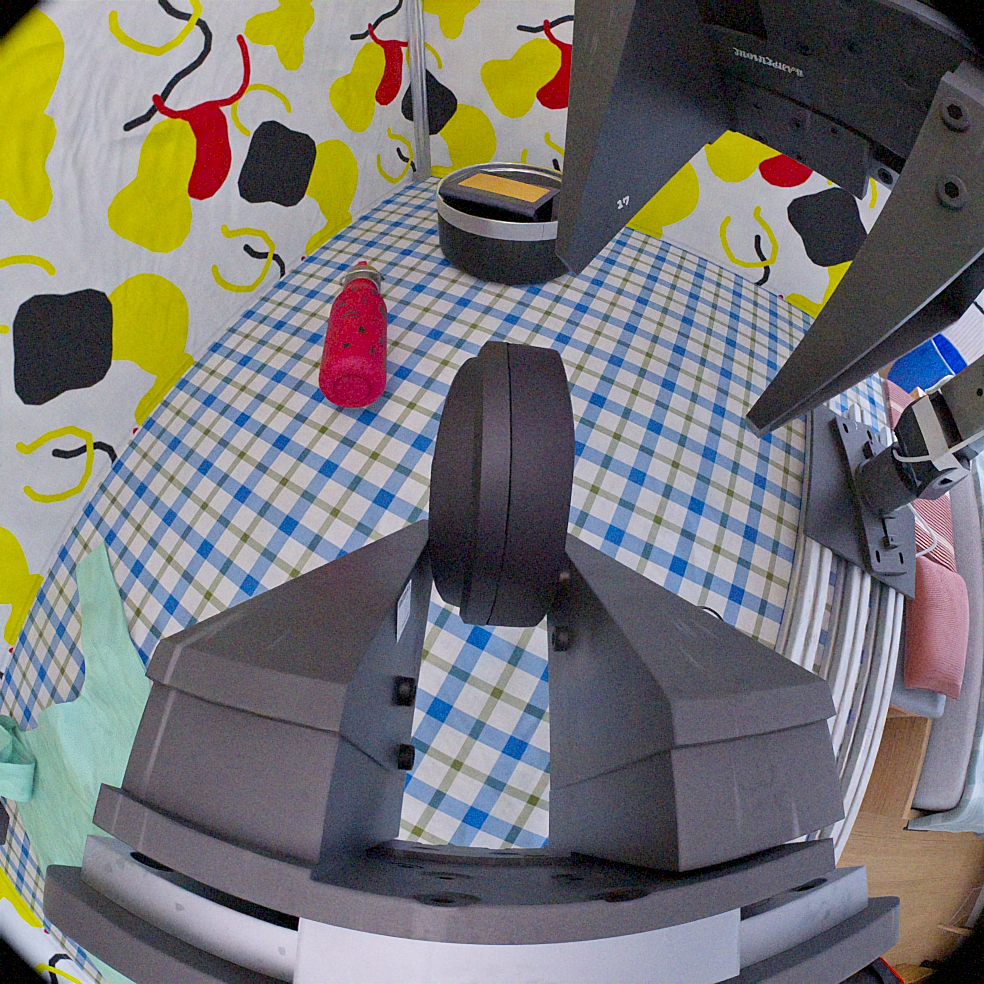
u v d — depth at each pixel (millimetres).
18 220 152
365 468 381
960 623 549
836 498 337
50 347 247
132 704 267
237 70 250
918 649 571
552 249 442
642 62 67
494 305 480
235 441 392
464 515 95
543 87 432
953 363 1232
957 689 509
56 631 287
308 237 515
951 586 600
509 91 456
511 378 98
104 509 353
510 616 106
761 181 403
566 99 437
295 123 368
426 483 375
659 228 559
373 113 463
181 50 179
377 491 371
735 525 363
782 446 405
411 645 84
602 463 388
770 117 77
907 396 957
